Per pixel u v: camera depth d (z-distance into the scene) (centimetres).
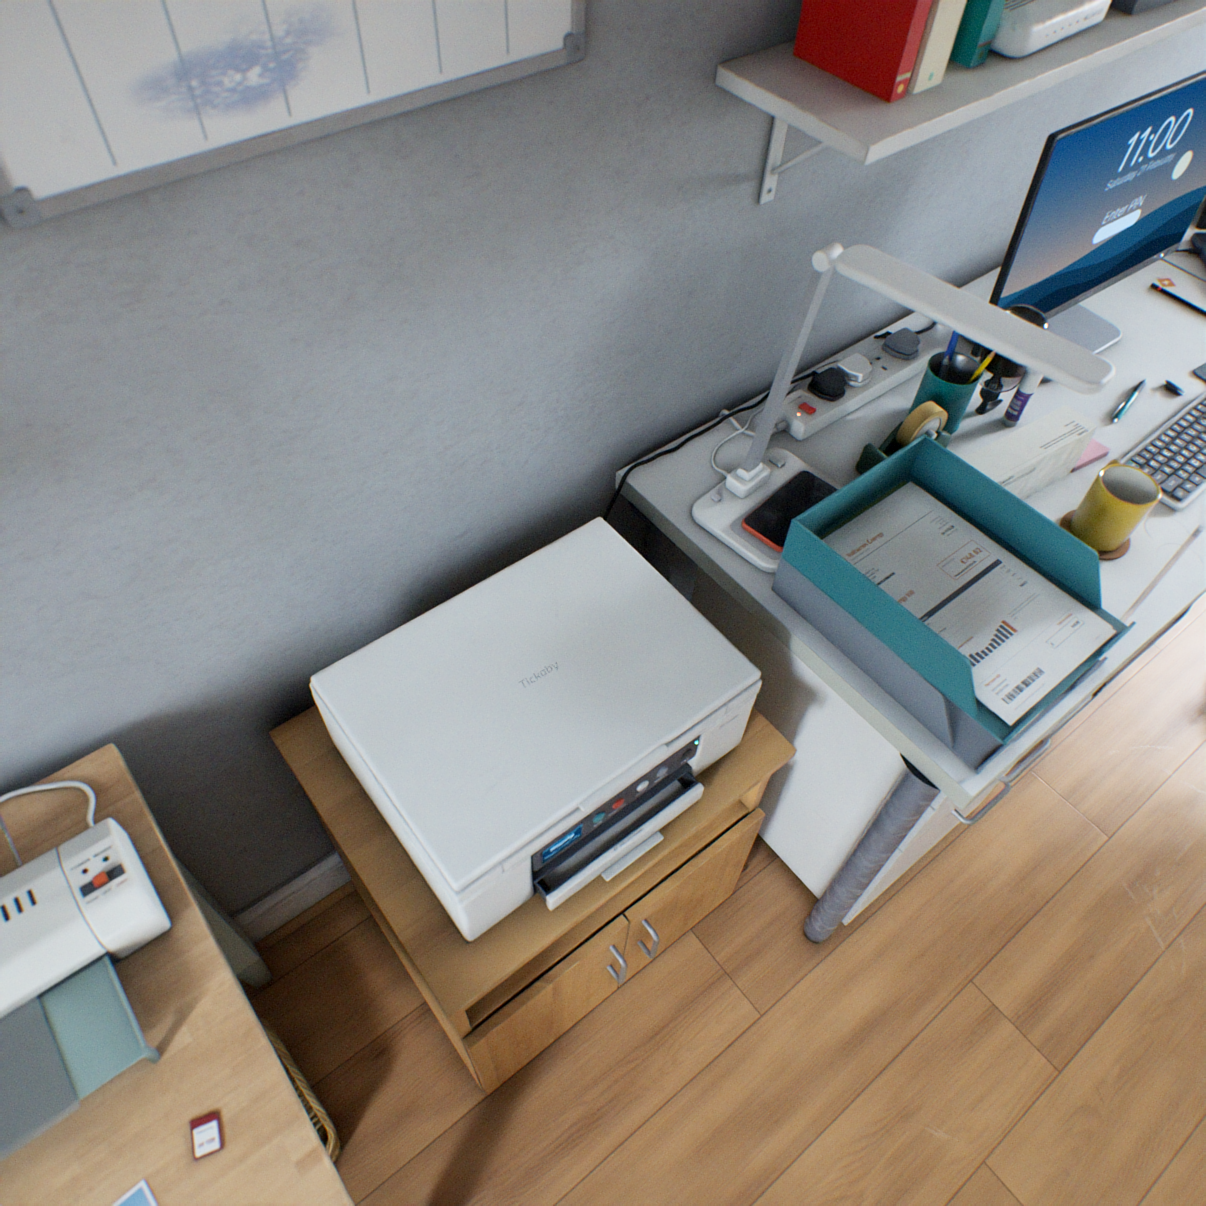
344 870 162.3
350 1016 153.7
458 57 77.4
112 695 101.7
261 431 91.0
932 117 90.8
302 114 72.3
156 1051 82.4
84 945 83.0
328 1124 132.7
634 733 99.4
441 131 81.9
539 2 78.7
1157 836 178.3
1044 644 105.3
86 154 64.7
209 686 110.8
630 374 123.0
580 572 113.2
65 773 99.5
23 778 101.4
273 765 130.3
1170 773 186.9
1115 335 153.4
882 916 166.9
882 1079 150.3
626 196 101.2
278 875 152.1
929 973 161.0
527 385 111.4
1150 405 144.6
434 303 94.1
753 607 119.4
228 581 101.4
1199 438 137.8
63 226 67.6
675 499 128.6
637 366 122.8
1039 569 112.9
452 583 128.7
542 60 82.2
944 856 174.4
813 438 137.3
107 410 79.3
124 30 61.3
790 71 96.4
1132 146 123.8
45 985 81.8
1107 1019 157.2
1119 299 162.4
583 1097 147.3
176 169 68.7
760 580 120.0
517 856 92.8
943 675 100.0
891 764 126.4
